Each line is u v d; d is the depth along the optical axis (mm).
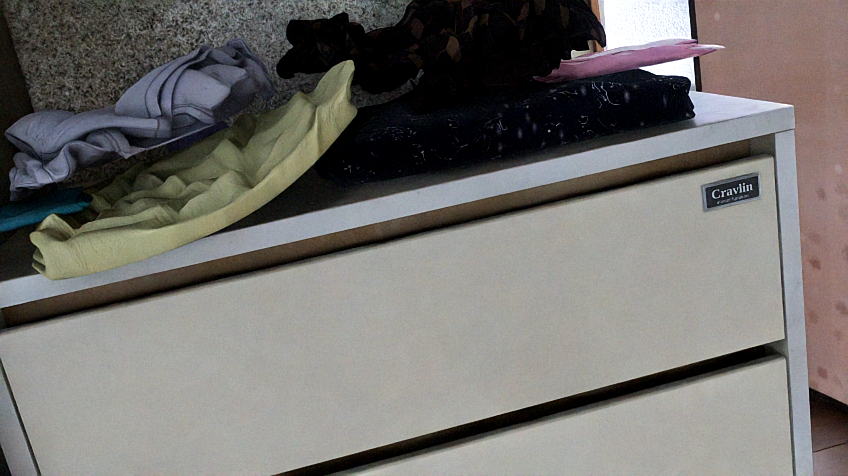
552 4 716
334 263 556
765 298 629
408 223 592
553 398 613
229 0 865
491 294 584
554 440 623
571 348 606
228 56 593
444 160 577
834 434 1692
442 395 595
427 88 595
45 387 537
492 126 571
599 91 587
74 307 560
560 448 625
